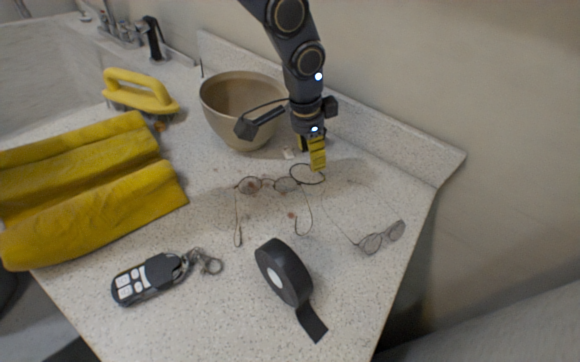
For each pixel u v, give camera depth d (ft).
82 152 1.342
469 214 1.725
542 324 0.858
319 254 1.276
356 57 1.572
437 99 1.442
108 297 1.036
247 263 1.200
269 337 1.016
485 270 1.905
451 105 1.418
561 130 1.208
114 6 2.769
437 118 1.499
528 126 1.272
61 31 2.966
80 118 1.698
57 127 1.618
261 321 1.049
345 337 1.050
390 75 1.516
